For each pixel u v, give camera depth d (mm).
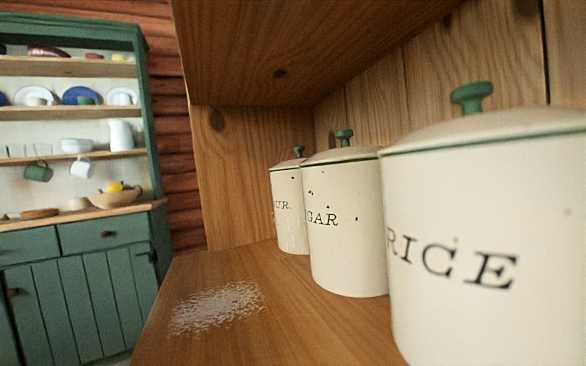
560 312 88
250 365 162
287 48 257
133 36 1229
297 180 359
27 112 1084
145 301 1095
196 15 186
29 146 1207
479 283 102
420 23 230
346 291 235
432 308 122
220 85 340
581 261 84
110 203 1048
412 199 126
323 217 242
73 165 1087
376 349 164
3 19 984
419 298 129
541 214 87
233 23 202
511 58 178
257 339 188
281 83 360
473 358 107
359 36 246
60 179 1271
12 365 879
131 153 1264
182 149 1588
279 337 188
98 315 1012
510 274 94
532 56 166
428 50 245
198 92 356
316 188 244
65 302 960
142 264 1088
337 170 225
